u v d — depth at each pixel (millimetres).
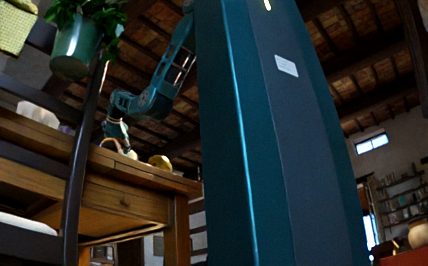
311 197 391
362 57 4618
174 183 1085
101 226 1120
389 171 6713
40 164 559
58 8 582
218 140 428
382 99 5726
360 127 7317
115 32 629
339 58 4928
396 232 6092
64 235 559
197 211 1791
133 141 7313
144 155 7816
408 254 1308
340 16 4243
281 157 395
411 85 5326
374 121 7223
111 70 5065
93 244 1462
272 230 337
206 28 545
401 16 1545
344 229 397
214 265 377
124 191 974
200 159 8443
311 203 386
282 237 340
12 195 1096
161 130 6962
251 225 329
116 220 1040
